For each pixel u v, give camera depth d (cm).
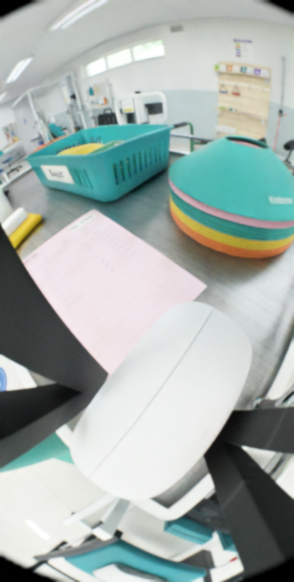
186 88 174.2
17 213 25.3
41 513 39.1
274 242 17.1
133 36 106.5
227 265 19.1
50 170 28.5
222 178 15.7
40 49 75.9
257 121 158.8
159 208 25.6
